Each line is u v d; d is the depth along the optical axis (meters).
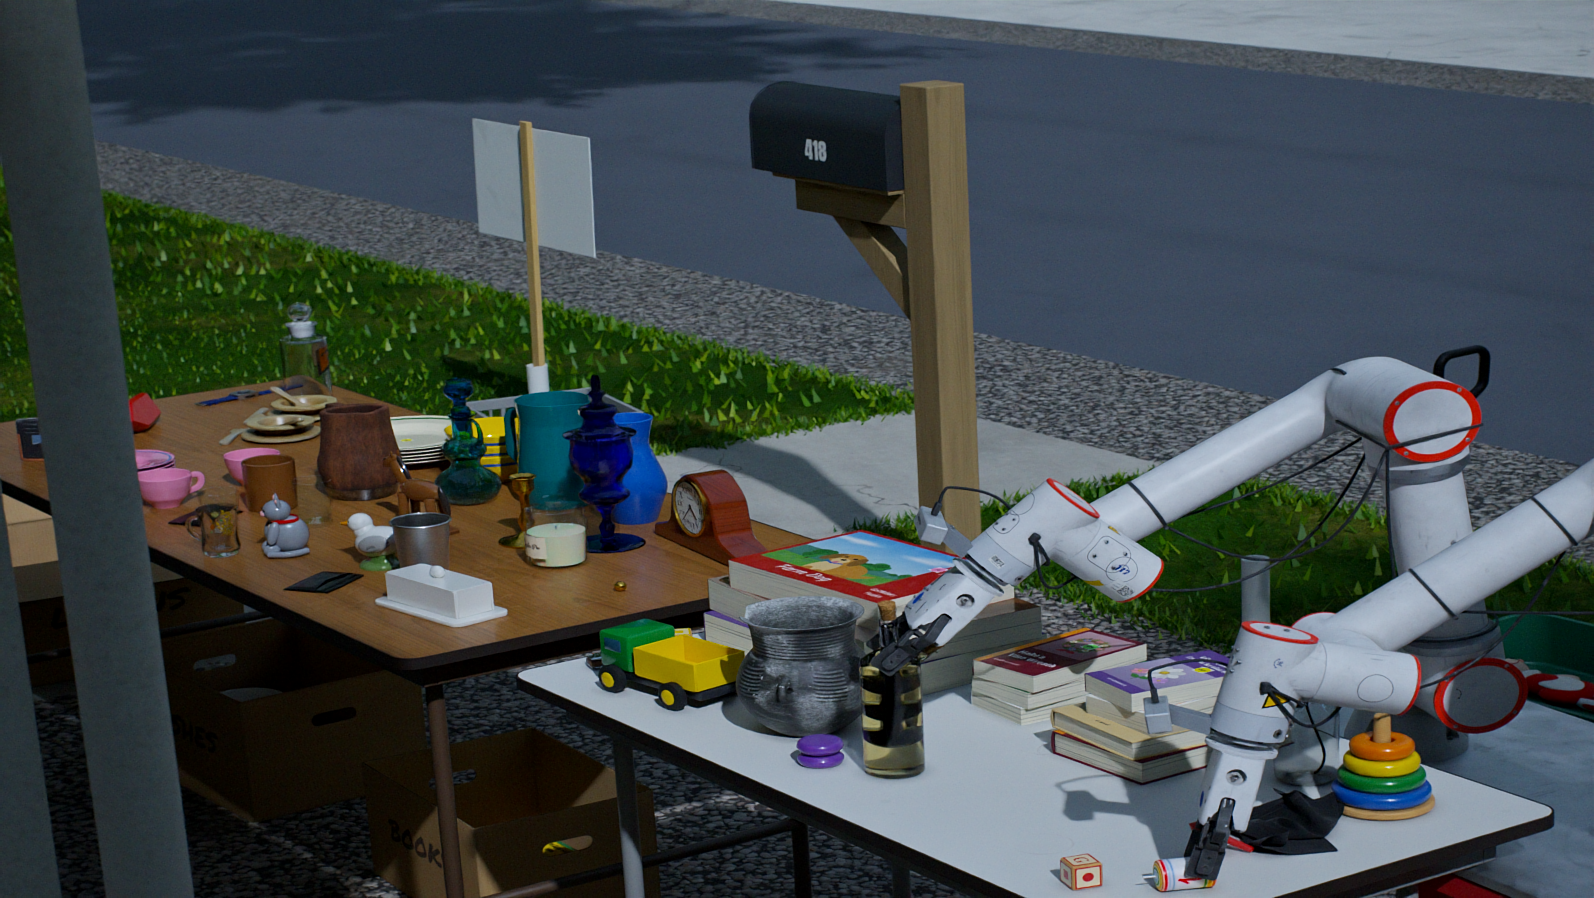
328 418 5.123
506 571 4.707
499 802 5.324
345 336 9.763
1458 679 3.775
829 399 8.653
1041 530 3.646
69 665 6.338
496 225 8.212
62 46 2.095
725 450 8.107
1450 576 3.404
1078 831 3.555
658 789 5.596
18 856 2.262
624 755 4.197
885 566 4.191
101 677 2.232
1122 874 3.422
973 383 6.554
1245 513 7.316
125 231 11.866
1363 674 3.309
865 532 4.364
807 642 3.841
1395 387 3.660
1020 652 3.994
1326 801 3.582
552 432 5.005
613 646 4.102
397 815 5.091
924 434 6.591
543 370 8.148
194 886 5.209
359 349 9.556
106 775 2.261
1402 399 3.640
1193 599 6.643
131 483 2.204
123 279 10.896
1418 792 3.560
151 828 2.275
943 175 6.378
